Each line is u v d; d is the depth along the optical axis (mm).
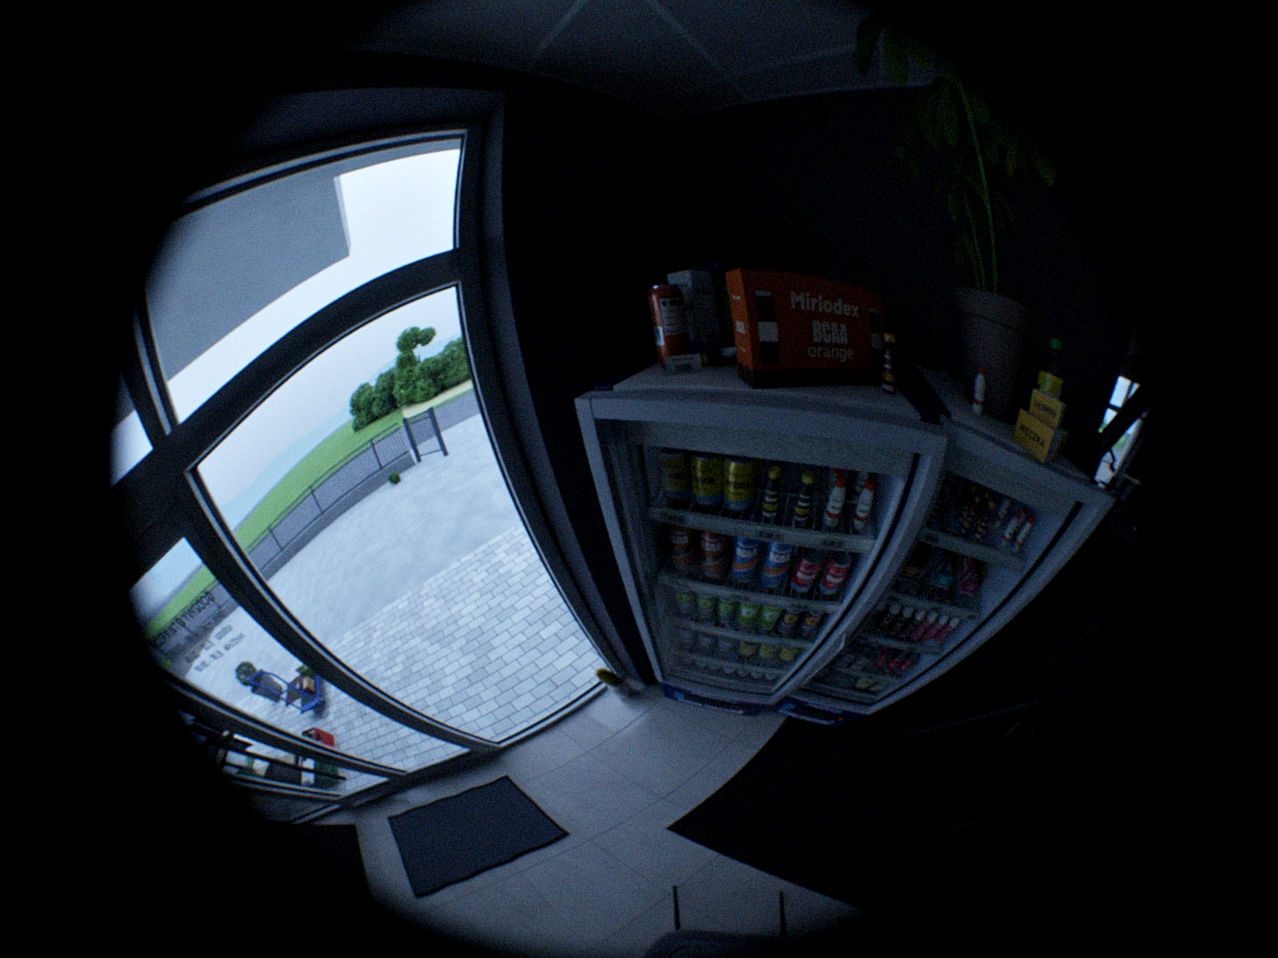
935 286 340
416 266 407
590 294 641
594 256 609
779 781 462
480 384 661
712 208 825
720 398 388
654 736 1055
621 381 534
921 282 388
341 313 287
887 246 419
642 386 483
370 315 364
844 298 311
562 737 1049
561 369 647
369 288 327
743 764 699
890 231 361
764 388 395
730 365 540
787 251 755
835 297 313
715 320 587
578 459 743
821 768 413
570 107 255
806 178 451
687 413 404
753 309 342
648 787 652
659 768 801
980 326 138
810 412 316
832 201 459
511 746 899
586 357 686
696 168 706
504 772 648
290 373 204
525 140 285
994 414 173
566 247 547
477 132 225
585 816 394
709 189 762
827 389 370
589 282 627
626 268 689
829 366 370
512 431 761
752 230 791
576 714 1241
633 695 1377
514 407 700
